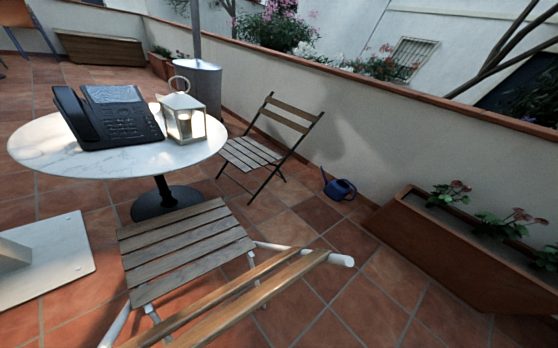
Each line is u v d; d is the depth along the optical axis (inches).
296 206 55.15
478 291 37.64
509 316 39.91
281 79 65.86
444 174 42.33
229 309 10.99
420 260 44.21
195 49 65.18
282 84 66.46
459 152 38.90
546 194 32.70
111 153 22.92
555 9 66.36
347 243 47.76
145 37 148.78
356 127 52.96
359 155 55.80
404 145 45.89
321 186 64.95
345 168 61.37
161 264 21.68
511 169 34.52
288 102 67.84
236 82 86.14
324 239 47.58
